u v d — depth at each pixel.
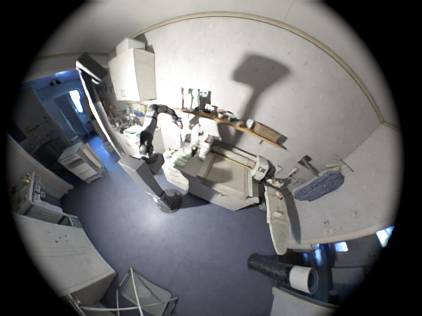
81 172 0.795
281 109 0.603
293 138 0.710
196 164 1.082
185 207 1.345
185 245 0.918
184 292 0.439
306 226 0.666
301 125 0.584
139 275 0.455
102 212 0.832
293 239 0.739
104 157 1.592
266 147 0.945
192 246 0.924
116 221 0.848
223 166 1.003
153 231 0.951
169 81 0.798
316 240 0.421
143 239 0.826
